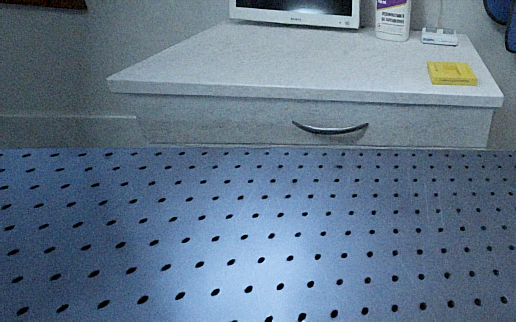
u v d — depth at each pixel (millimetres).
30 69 932
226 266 283
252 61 658
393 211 358
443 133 691
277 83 587
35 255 279
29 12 869
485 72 757
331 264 294
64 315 243
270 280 276
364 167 417
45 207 319
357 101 616
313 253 302
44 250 283
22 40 897
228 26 831
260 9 842
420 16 1006
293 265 290
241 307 256
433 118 670
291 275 282
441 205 374
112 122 1018
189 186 356
